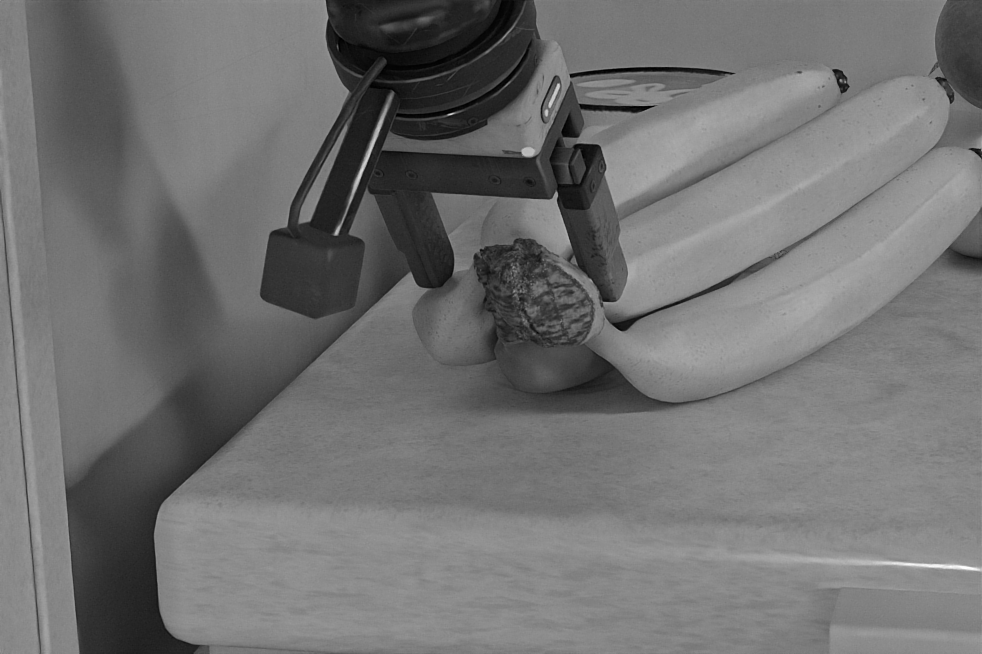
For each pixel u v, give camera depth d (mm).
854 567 810
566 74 857
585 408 950
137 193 976
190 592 869
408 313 1092
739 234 955
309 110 1184
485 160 851
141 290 984
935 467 869
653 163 977
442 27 804
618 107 1121
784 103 991
